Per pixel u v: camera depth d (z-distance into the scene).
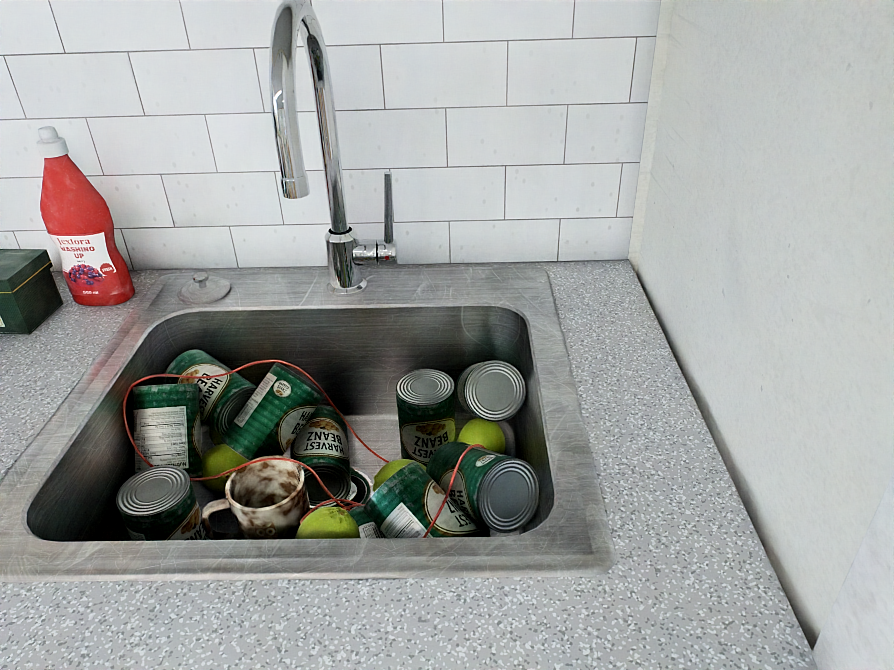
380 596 0.511
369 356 0.904
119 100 0.842
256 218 0.926
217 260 0.962
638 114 0.845
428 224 0.929
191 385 0.782
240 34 0.799
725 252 0.644
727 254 0.639
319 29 0.705
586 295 0.877
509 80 0.825
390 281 0.919
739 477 0.620
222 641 0.484
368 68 0.819
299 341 0.894
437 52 0.808
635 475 0.608
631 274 0.921
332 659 0.470
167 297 0.899
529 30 0.794
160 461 0.751
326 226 0.932
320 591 0.516
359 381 0.923
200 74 0.825
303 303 0.876
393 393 0.932
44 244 0.951
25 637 0.491
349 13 0.786
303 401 0.800
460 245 0.945
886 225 0.399
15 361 0.788
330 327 0.883
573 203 0.910
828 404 0.466
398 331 0.884
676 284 0.793
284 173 0.617
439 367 0.911
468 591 0.512
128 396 0.776
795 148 0.505
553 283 0.906
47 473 0.630
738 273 0.614
